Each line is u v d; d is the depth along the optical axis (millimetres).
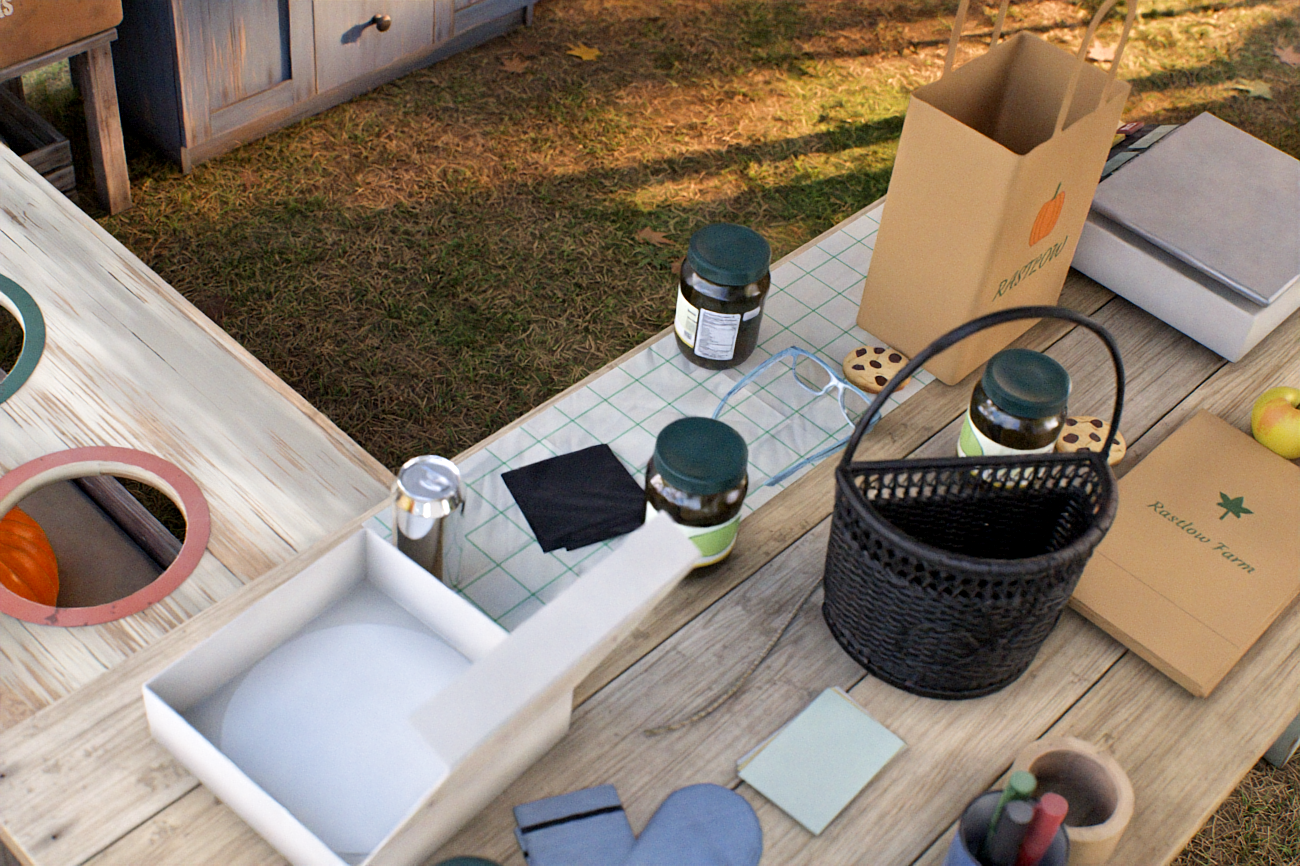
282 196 3175
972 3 3970
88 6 2787
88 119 2967
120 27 3100
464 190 3243
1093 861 1377
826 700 1480
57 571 2063
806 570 1597
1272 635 1594
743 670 1503
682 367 1787
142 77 3129
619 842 1358
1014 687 1519
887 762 1441
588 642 1116
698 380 1775
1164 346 1895
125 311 1827
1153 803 1441
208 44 3044
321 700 1431
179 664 1366
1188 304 1870
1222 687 1542
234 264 3005
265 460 1687
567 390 1745
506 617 1520
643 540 1172
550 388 2861
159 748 1384
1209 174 1969
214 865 1312
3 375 2349
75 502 2245
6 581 1943
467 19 3514
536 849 1346
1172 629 1562
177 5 2932
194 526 1614
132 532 2225
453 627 1473
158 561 2205
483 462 1657
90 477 2244
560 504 1621
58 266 1870
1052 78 1779
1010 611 1414
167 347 1792
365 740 1406
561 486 1638
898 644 1461
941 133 1654
